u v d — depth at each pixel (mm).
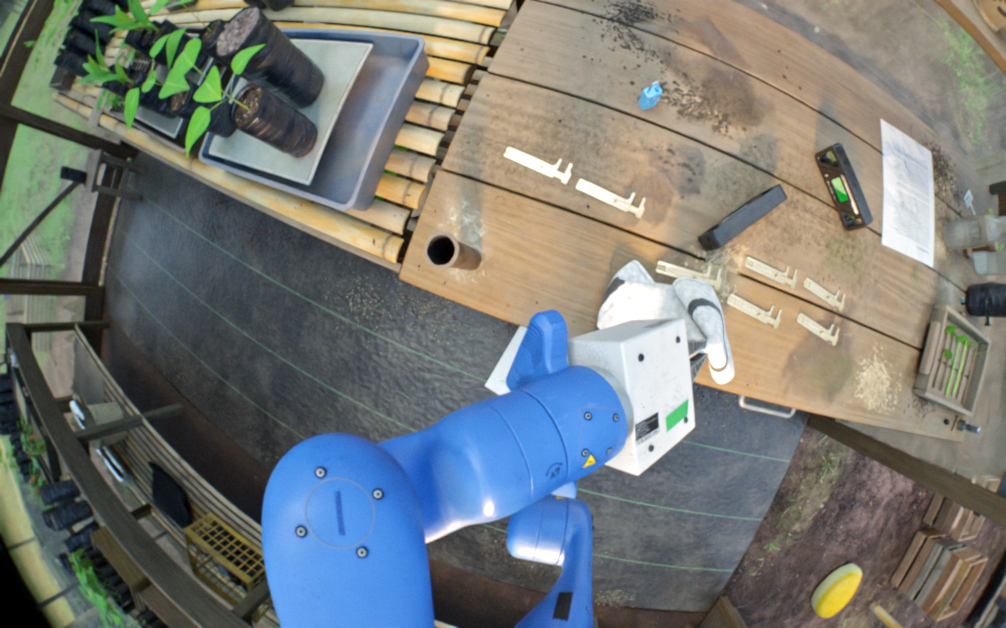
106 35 482
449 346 1271
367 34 462
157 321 1203
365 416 1235
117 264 1206
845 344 514
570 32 538
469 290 502
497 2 544
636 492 1249
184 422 1169
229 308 1239
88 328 987
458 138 518
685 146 529
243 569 741
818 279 521
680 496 1252
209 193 1274
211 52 340
